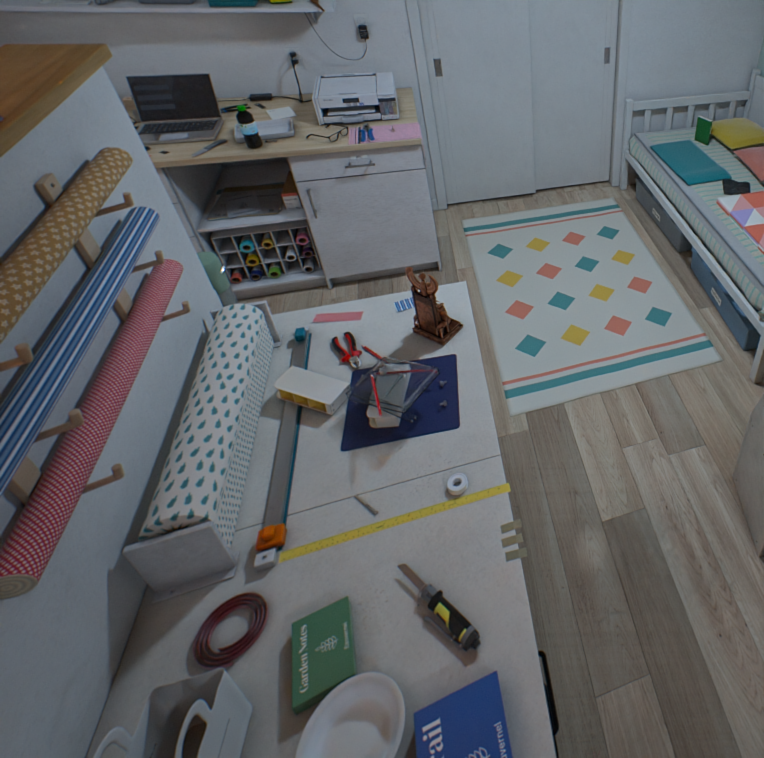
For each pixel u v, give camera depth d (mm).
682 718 1758
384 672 1081
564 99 3854
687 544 2158
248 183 3189
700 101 4072
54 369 921
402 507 1324
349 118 2925
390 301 1882
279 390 1521
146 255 1357
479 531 1286
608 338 2999
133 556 1104
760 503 2094
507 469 2370
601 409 2634
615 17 3653
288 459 1401
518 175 4024
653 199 3880
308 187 2840
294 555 1237
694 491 2329
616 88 3892
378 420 1473
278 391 1553
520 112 3762
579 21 3591
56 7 2552
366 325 1788
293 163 2752
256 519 1296
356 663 1091
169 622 1142
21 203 1000
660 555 2121
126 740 878
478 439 1473
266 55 3098
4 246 949
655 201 3857
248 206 2981
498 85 3612
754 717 1770
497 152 3871
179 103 2828
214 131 2780
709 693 1808
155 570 1144
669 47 3829
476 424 1509
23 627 899
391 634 1127
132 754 891
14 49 1246
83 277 1122
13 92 1077
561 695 1786
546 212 3964
